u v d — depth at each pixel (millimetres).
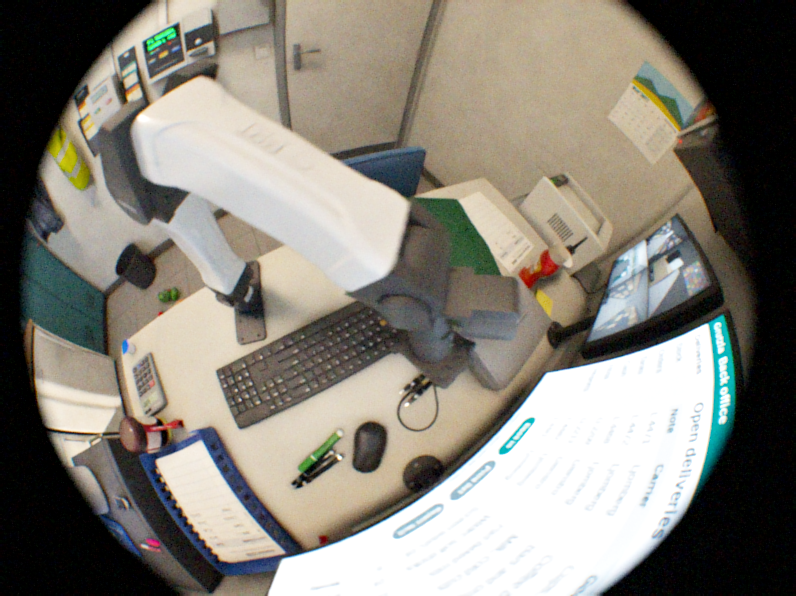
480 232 639
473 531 106
